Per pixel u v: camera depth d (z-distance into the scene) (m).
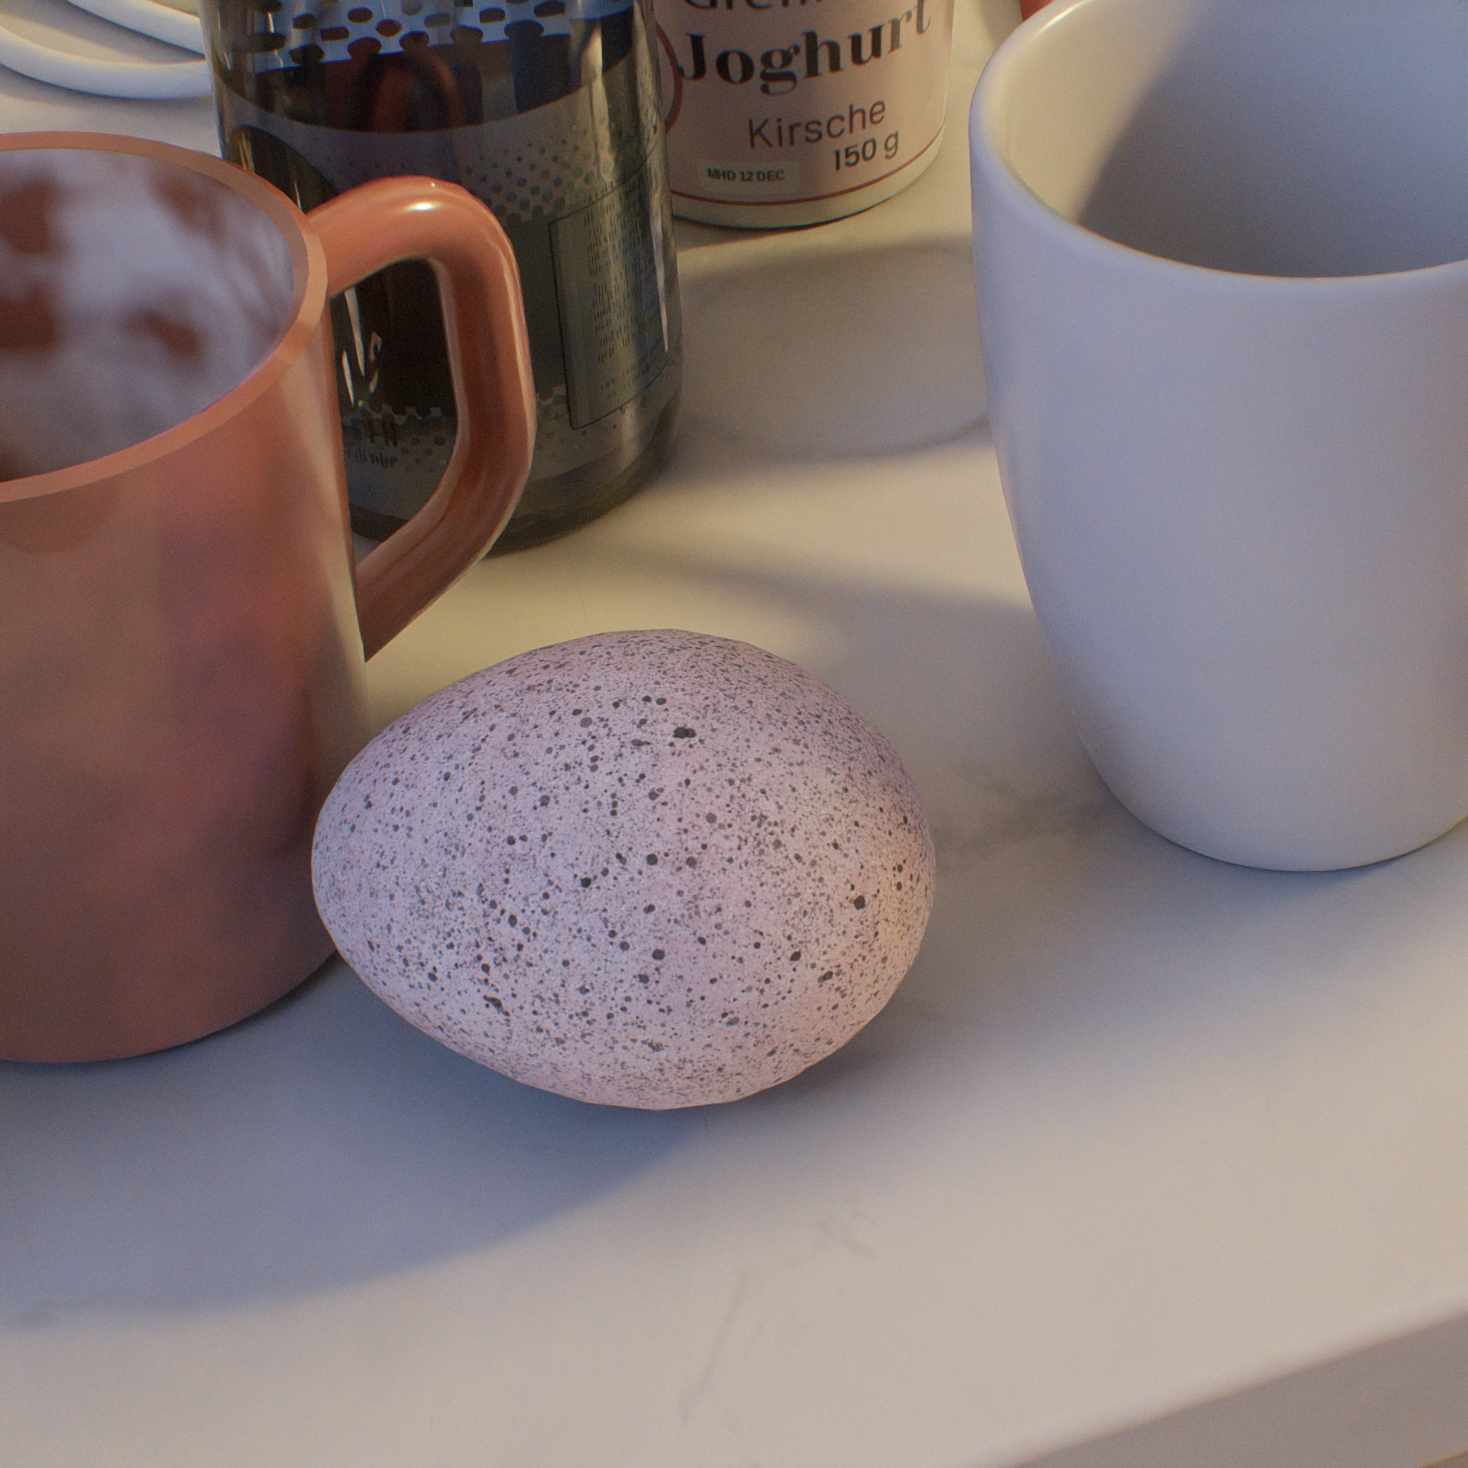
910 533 0.617
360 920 0.510
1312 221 0.563
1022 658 0.593
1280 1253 0.501
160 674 0.499
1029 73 0.527
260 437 0.492
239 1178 0.522
